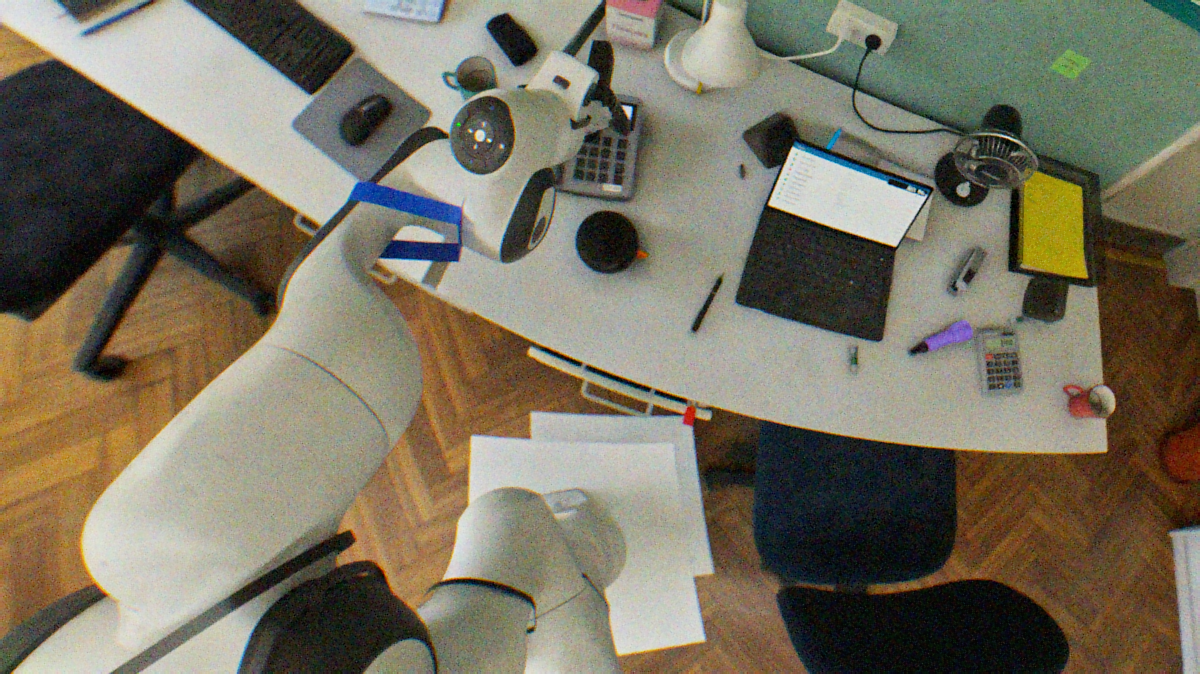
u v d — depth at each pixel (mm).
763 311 815
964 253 1178
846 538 737
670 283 746
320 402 91
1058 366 1098
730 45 742
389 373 138
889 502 844
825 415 756
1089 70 1340
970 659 428
